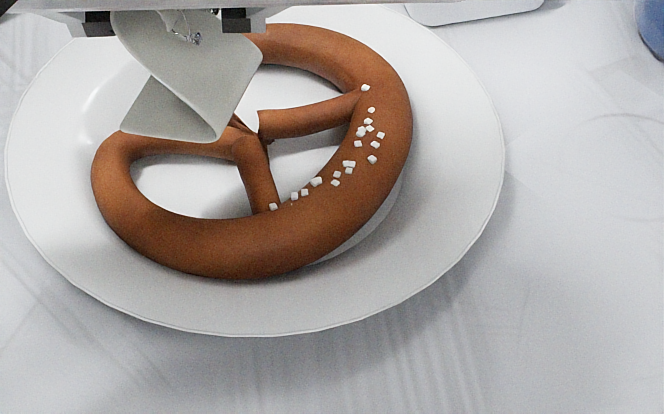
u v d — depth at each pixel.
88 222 0.508
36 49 0.598
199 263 0.489
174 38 0.446
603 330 0.501
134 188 0.511
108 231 0.508
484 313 0.505
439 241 0.503
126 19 0.432
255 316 0.477
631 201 0.545
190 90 0.440
